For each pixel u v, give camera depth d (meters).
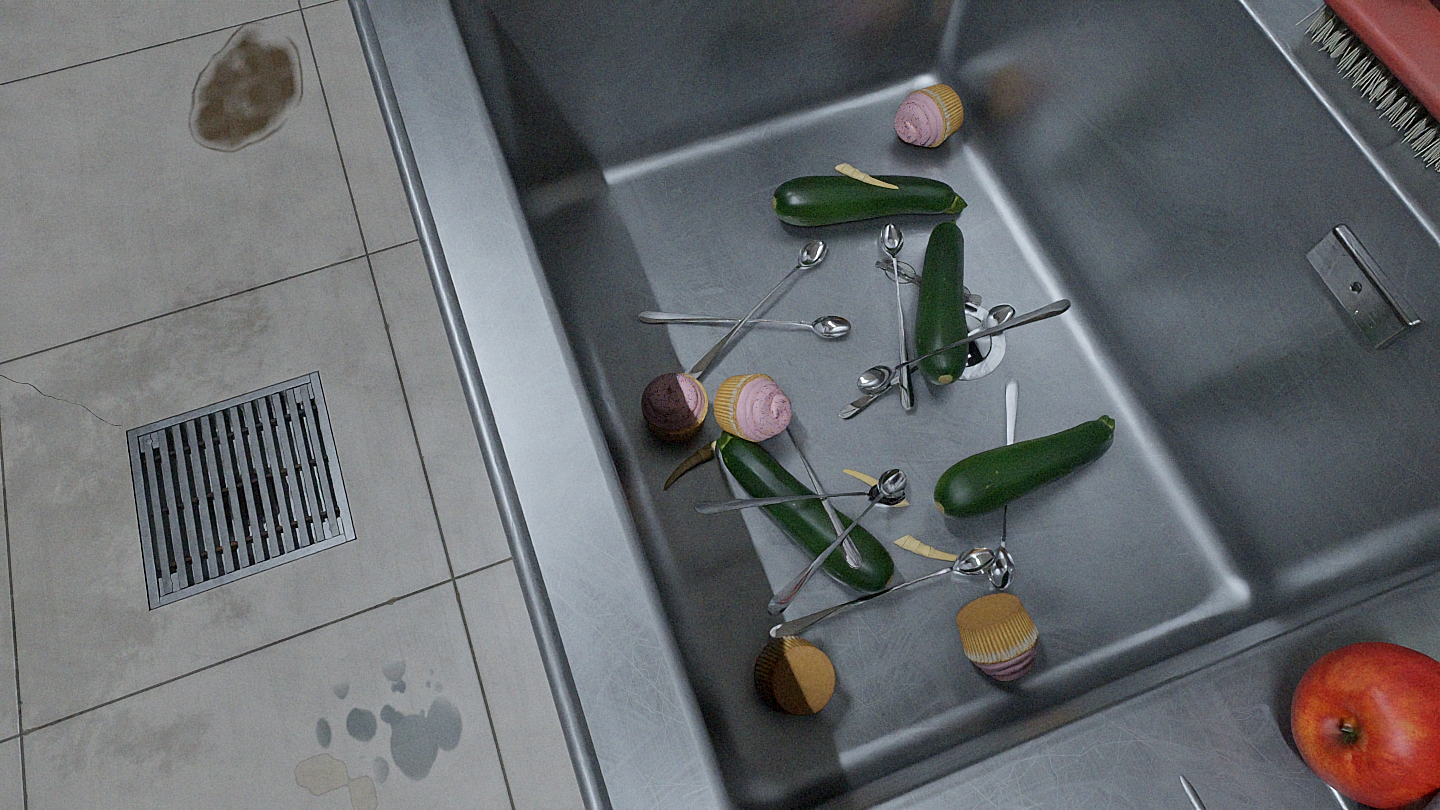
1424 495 0.615
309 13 1.825
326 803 1.253
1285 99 0.617
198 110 1.726
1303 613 0.580
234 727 1.292
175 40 1.795
